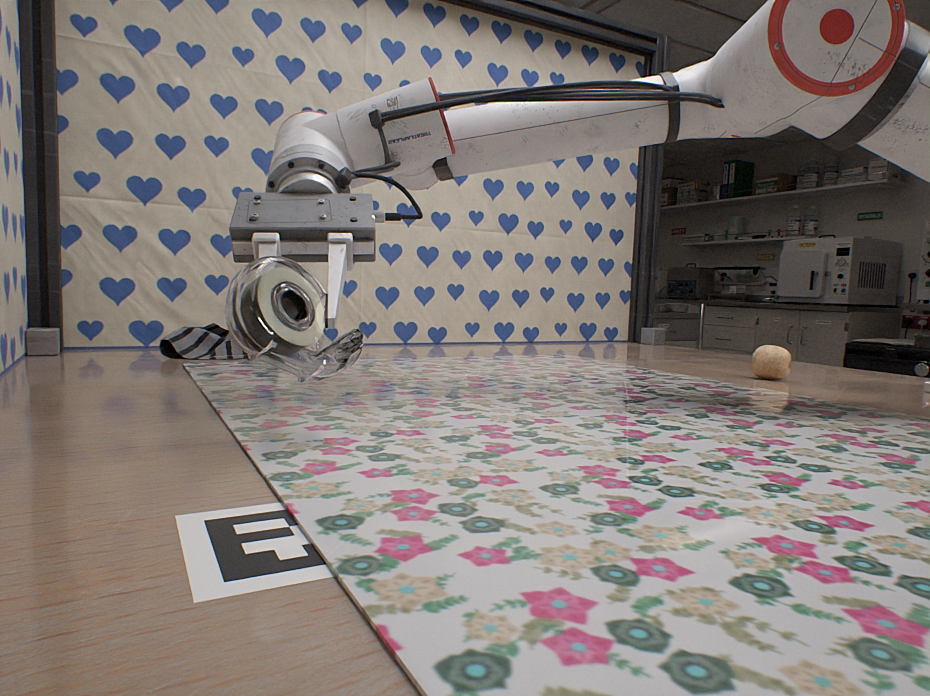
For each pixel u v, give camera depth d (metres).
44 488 0.333
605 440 0.473
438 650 0.192
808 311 4.073
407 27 1.151
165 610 0.215
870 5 0.549
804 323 4.097
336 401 0.593
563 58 1.317
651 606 0.224
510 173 1.284
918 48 0.554
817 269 3.987
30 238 0.882
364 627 0.208
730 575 0.251
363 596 0.224
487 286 1.284
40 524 0.285
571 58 1.326
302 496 0.326
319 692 0.175
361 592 0.227
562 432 0.495
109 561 0.250
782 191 4.617
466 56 1.212
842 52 0.553
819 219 4.594
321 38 1.080
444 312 1.244
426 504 0.321
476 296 1.275
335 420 0.510
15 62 0.820
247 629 0.205
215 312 1.044
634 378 0.826
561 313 1.380
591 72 1.354
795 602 0.231
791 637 0.207
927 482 0.391
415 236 1.199
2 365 0.693
